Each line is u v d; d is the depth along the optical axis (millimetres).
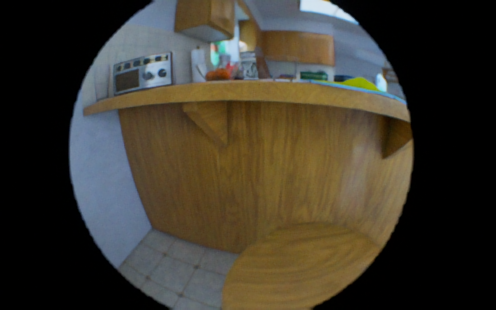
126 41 663
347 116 504
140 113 719
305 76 821
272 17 2888
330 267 229
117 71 528
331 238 293
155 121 710
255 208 738
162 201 899
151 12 749
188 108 412
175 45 1130
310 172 612
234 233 837
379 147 499
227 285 219
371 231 629
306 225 339
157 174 827
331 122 528
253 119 598
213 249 946
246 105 586
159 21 871
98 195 641
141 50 812
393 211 556
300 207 679
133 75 558
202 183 762
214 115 515
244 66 644
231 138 645
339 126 524
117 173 792
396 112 244
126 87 567
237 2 1545
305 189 643
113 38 550
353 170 562
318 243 289
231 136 643
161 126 711
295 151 600
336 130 532
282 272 239
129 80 561
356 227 644
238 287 213
